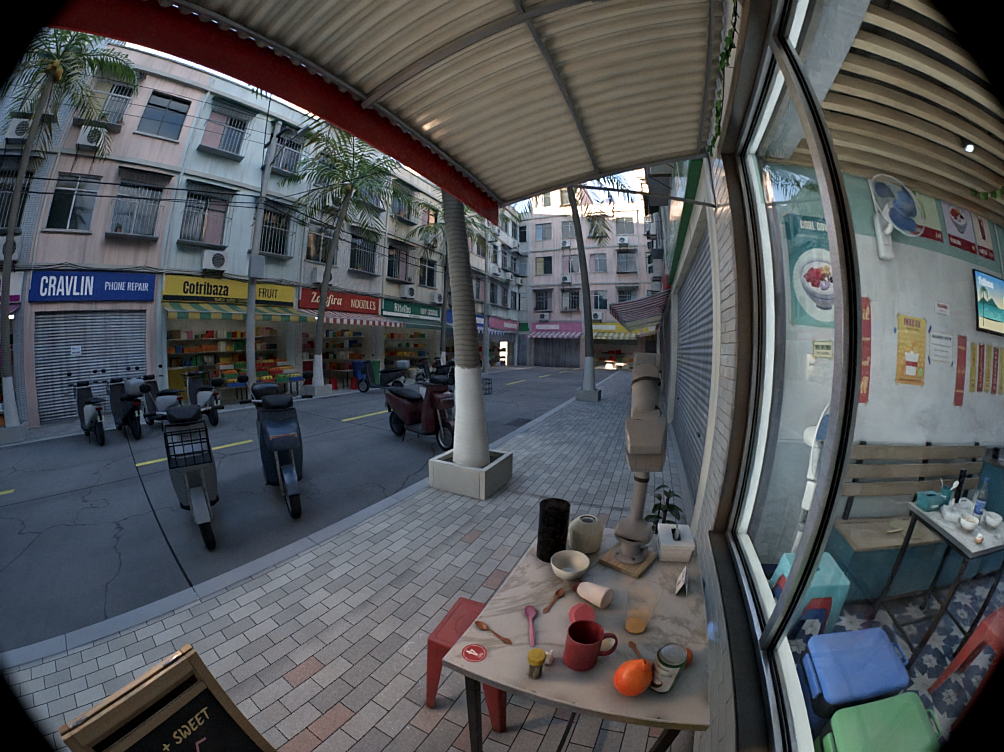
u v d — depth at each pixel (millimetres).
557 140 1600
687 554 915
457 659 599
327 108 950
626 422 602
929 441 949
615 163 1861
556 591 845
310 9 545
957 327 768
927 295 908
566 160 1828
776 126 941
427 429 4633
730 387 1541
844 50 357
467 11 711
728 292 1578
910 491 995
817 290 1350
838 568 801
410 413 4929
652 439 543
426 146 1536
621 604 769
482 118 1357
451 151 1610
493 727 852
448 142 1520
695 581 812
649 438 547
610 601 776
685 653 459
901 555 749
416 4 656
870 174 943
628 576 893
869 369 1211
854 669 364
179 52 370
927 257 863
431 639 937
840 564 1091
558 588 866
